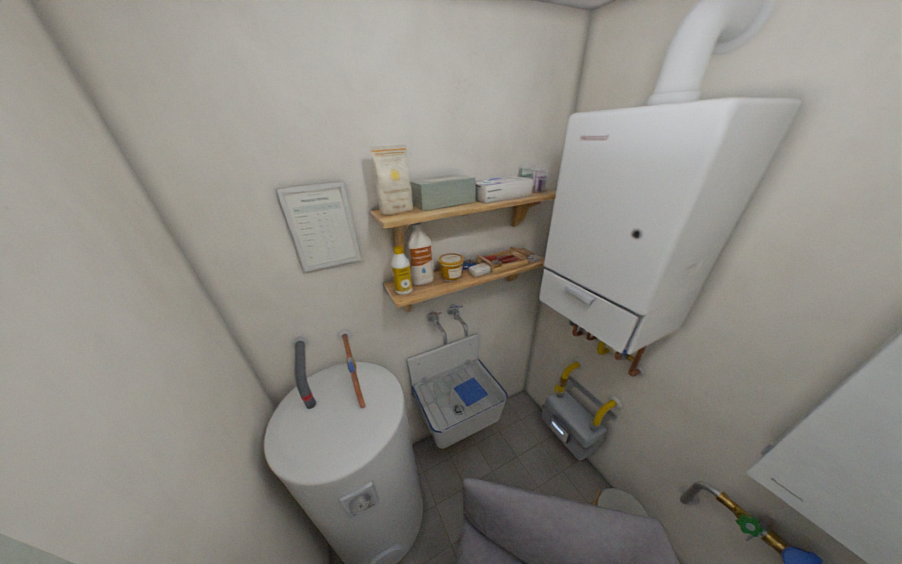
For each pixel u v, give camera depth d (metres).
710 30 0.651
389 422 0.950
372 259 1.110
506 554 1.024
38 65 0.512
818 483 0.672
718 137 0.583
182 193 0.766
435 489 1.625
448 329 1.498
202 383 0.737
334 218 0.961
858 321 0.675
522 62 1.010
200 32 0.649
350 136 0.880
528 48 0.997
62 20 0.563
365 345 1.297
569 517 0.918
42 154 0.469
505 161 1.171
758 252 0.802
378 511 1.011
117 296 0.541
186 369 0.687
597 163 0.835
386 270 1.161
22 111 0.456
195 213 0.798
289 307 1.051
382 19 0.782
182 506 0.552
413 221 0.902
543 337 1.816
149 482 0.494
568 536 0.897
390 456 0.944
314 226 0.944
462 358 1.637
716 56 0.776
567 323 1.582
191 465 0.610
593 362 1.481
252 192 0.835
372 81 0.838
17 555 0.215
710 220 0.733
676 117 0.635
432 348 1.512
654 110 0.671
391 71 0.848
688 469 1.160
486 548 1.043
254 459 0.902
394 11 0.785
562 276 1.128
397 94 0.883
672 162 0.664
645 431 1.300
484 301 1.521
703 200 0.667
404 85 0.880
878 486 0.590
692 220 0.689
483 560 1.010
